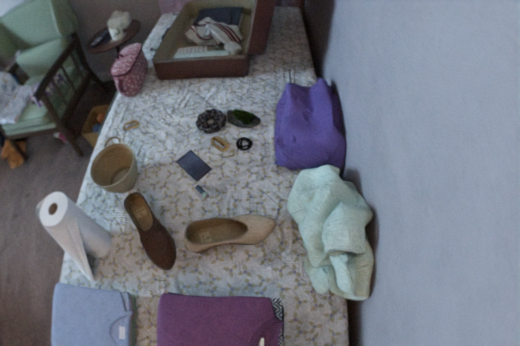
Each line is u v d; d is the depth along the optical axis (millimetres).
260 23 895
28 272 1193
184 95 1076
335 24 889
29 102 1332
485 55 225
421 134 407
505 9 167
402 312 438
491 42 208
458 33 266
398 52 456
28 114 1273
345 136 872
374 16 540
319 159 860
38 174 1554
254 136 961
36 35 1258
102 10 1464
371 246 636
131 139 964
